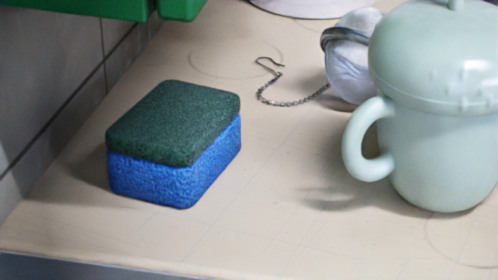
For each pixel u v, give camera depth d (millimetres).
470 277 434
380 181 500
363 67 542
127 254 430
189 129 468
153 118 475
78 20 510
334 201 480
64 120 503
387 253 445
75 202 463
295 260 435
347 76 545
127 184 465
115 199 468
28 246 431
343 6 684
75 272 431
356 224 464
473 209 483
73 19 503
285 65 614
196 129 468
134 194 466
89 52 529
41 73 470
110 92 564
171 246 438
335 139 535
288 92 581
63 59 495
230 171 498
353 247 447
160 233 446
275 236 450
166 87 505
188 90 504
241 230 453
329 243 449
